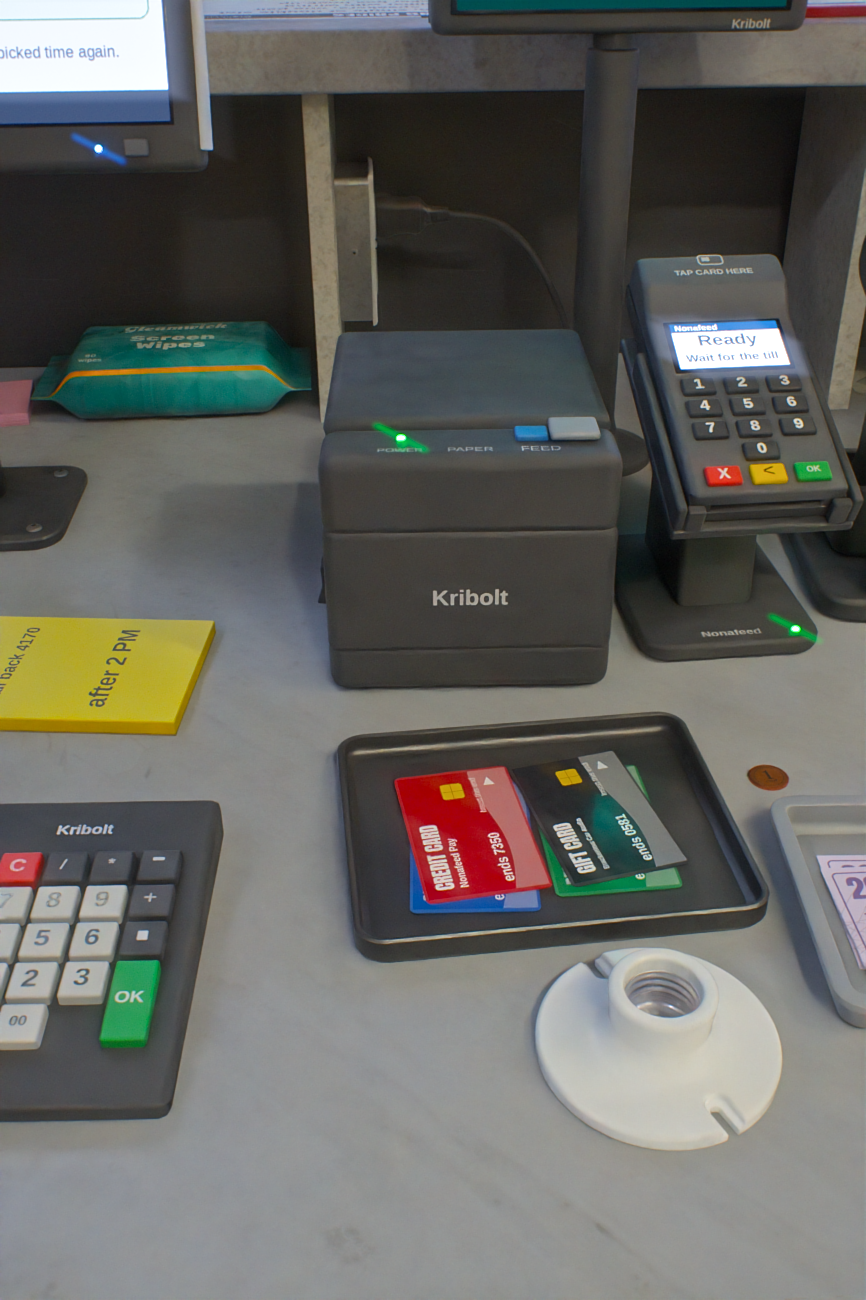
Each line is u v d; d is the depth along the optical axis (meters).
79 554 0.799
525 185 1.066
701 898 0.524
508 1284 0.386
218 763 0.612
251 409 0.985
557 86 0.847
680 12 0.759
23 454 0.937
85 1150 0.428
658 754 0.609
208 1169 0.421
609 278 0.846
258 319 1.102
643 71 0.845
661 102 1.043
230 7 0.949
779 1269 0.390
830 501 0.625
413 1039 0.467
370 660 0.646
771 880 0.539
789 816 0.557
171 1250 0.396
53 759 0.615
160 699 0.644
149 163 0.673
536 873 0.535
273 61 0.830
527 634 0.639
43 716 0.632
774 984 0.489
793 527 0.631
